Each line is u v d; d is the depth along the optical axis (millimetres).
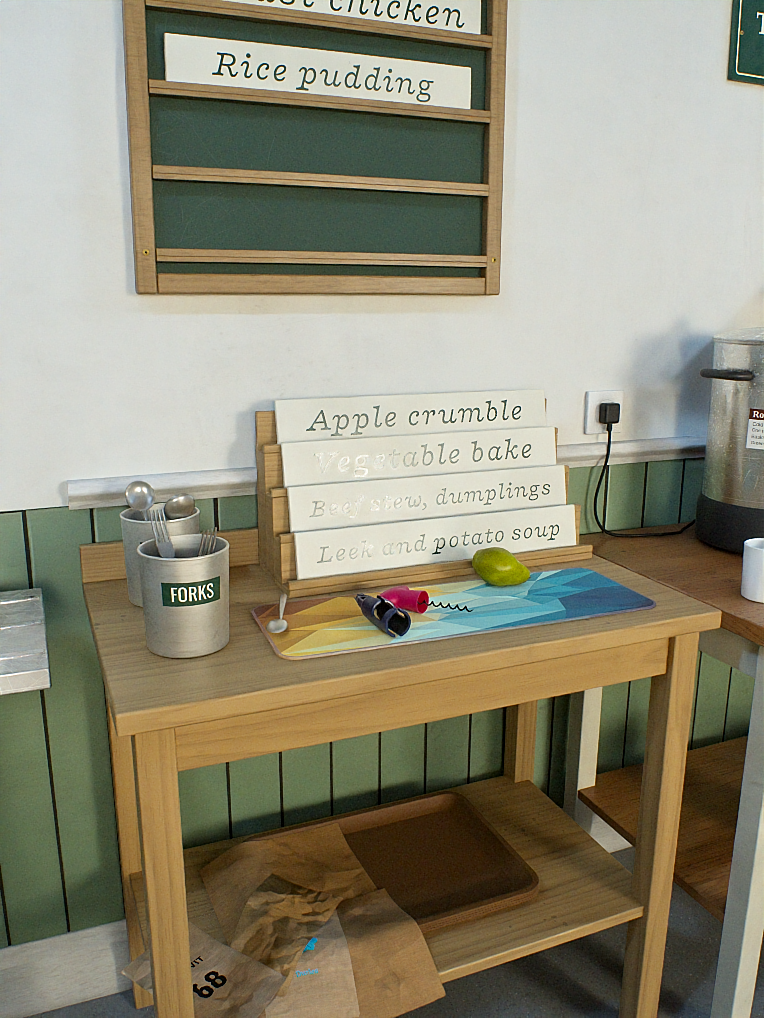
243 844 1437
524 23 1440
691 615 1202
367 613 1145
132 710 917
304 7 1274
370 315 1447
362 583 1308
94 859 1457
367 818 1531
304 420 1371
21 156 1194
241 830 1557
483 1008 1484
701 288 1703
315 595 1282
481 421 1492
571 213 1553
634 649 1213
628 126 1561
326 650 1070
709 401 1773
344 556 1313
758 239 1734
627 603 1239
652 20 1533
